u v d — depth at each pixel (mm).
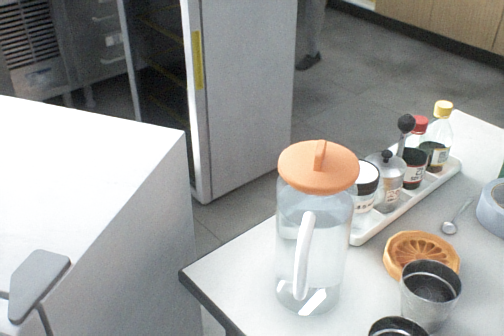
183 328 1156
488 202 864
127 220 810
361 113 2630
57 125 966
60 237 738
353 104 2699
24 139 930
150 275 933
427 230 878
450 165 1009
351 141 2436
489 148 1062
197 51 1708
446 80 2890
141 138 930
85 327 758
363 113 2629
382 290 780
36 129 956
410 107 2670
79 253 713
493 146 1067
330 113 2632
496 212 850
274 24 1854
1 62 2227
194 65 1714
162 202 918
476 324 733
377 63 3062
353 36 3366
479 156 1041
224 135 1960
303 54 3168
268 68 1939
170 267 1013
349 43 3284
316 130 2512
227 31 1736
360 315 745
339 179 609
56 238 736
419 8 3134
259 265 819
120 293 838
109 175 847
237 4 1710
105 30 2494
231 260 828
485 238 863
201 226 1996
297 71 2994
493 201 866
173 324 1092
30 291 651
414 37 3324
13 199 803
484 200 873
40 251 703
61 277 680
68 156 889
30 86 2412
